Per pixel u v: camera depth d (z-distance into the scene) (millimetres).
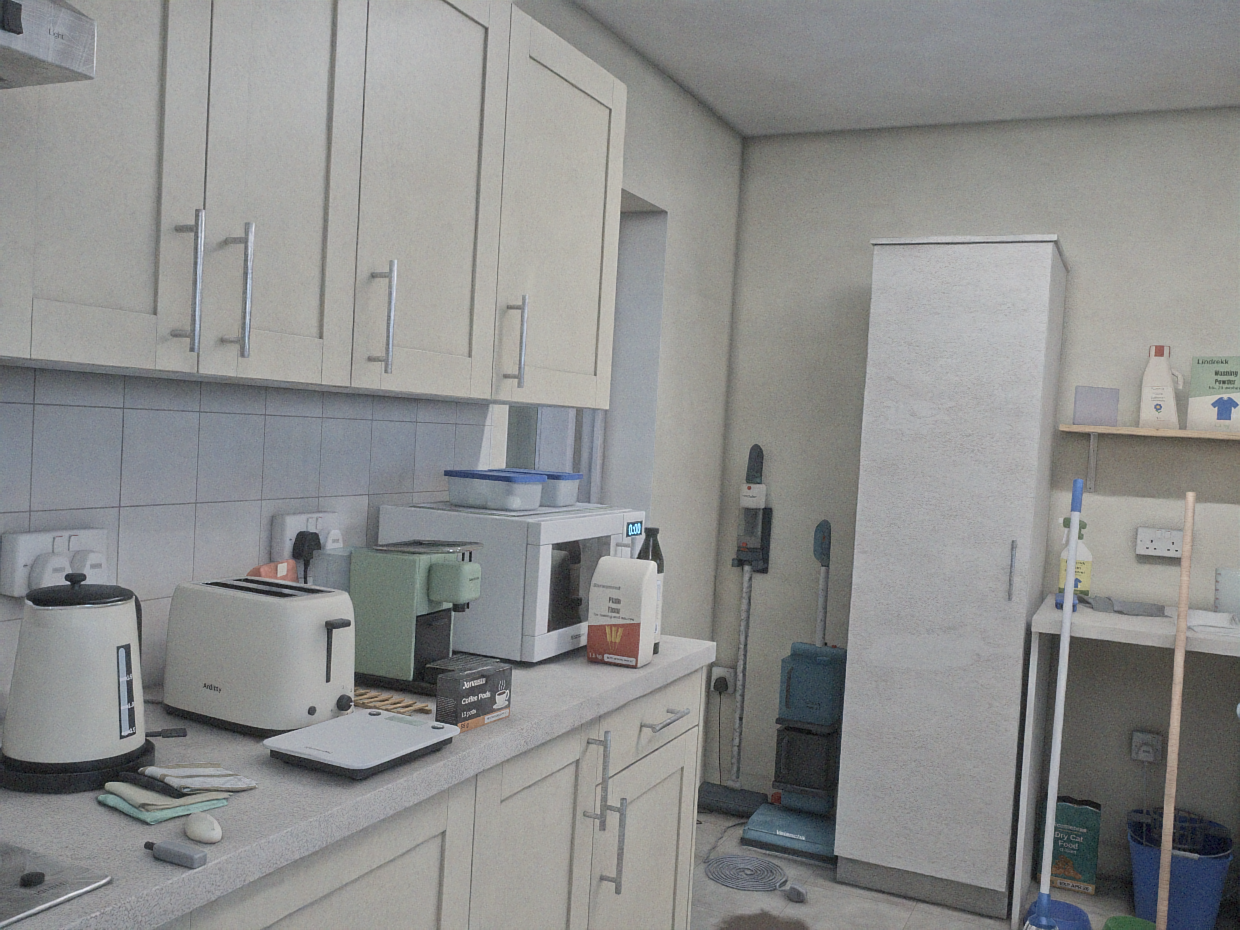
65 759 1288
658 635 2252
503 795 1672
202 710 1575
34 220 1195
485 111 1964
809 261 3997
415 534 2153
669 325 3593
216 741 1509
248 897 1193
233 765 1413
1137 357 3552
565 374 2301
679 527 3794
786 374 4039
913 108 3627
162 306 1355
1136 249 3549
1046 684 3589
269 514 1991
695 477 3897
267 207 1512
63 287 1239
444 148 1872
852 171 3927
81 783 1286
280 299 1546
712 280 3912
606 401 2484
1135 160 3547
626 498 3592
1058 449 3654
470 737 1595
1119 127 3565
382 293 1738
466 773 1532
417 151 1805
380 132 1706
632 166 3260
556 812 1850
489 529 2082
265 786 1342
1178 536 3479
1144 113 3534
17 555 1513
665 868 2320
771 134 4037
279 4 1506
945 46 3047
